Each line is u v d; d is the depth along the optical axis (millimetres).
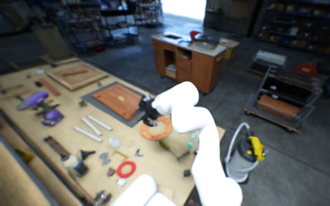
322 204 1586
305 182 1762
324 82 3785
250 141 1368
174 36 3076
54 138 952
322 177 1836
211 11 7672
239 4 7312
